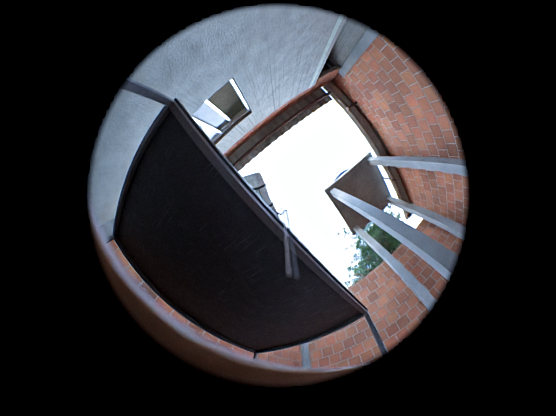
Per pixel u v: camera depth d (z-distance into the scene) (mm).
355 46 1103
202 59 487
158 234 621
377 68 1179
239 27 389
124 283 70
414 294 1164
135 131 526
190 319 780
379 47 818
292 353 1387
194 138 485
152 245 641
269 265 637
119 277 68
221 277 664
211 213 585
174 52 312
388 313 1281
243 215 585
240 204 575
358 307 692
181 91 604
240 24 368
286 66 1088
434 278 1030
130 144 556
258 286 671
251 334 820
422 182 1847
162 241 629
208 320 794
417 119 1210
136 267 693
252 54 692
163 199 576
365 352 930
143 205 586
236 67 743
